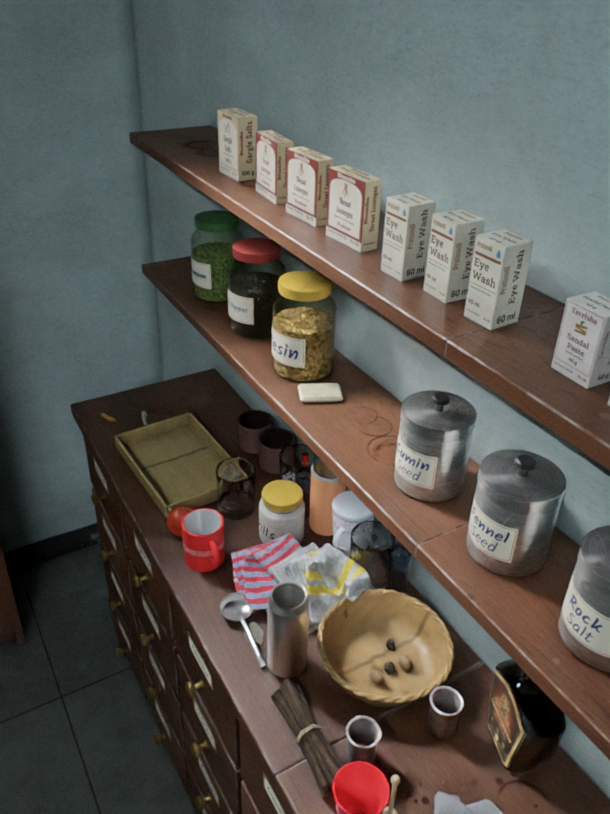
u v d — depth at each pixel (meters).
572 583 0.824
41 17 1.886
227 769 1.389
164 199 2.118
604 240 0.843
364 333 1.345
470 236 0.869
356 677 1.218
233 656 1.252
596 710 0.777
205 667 1.337
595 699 0.788
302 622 1.152
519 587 0.923
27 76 1.933
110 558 2.043
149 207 2.255
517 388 0.739
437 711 1.100
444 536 0.998
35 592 2.579
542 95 0.869
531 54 0.869
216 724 1.378
